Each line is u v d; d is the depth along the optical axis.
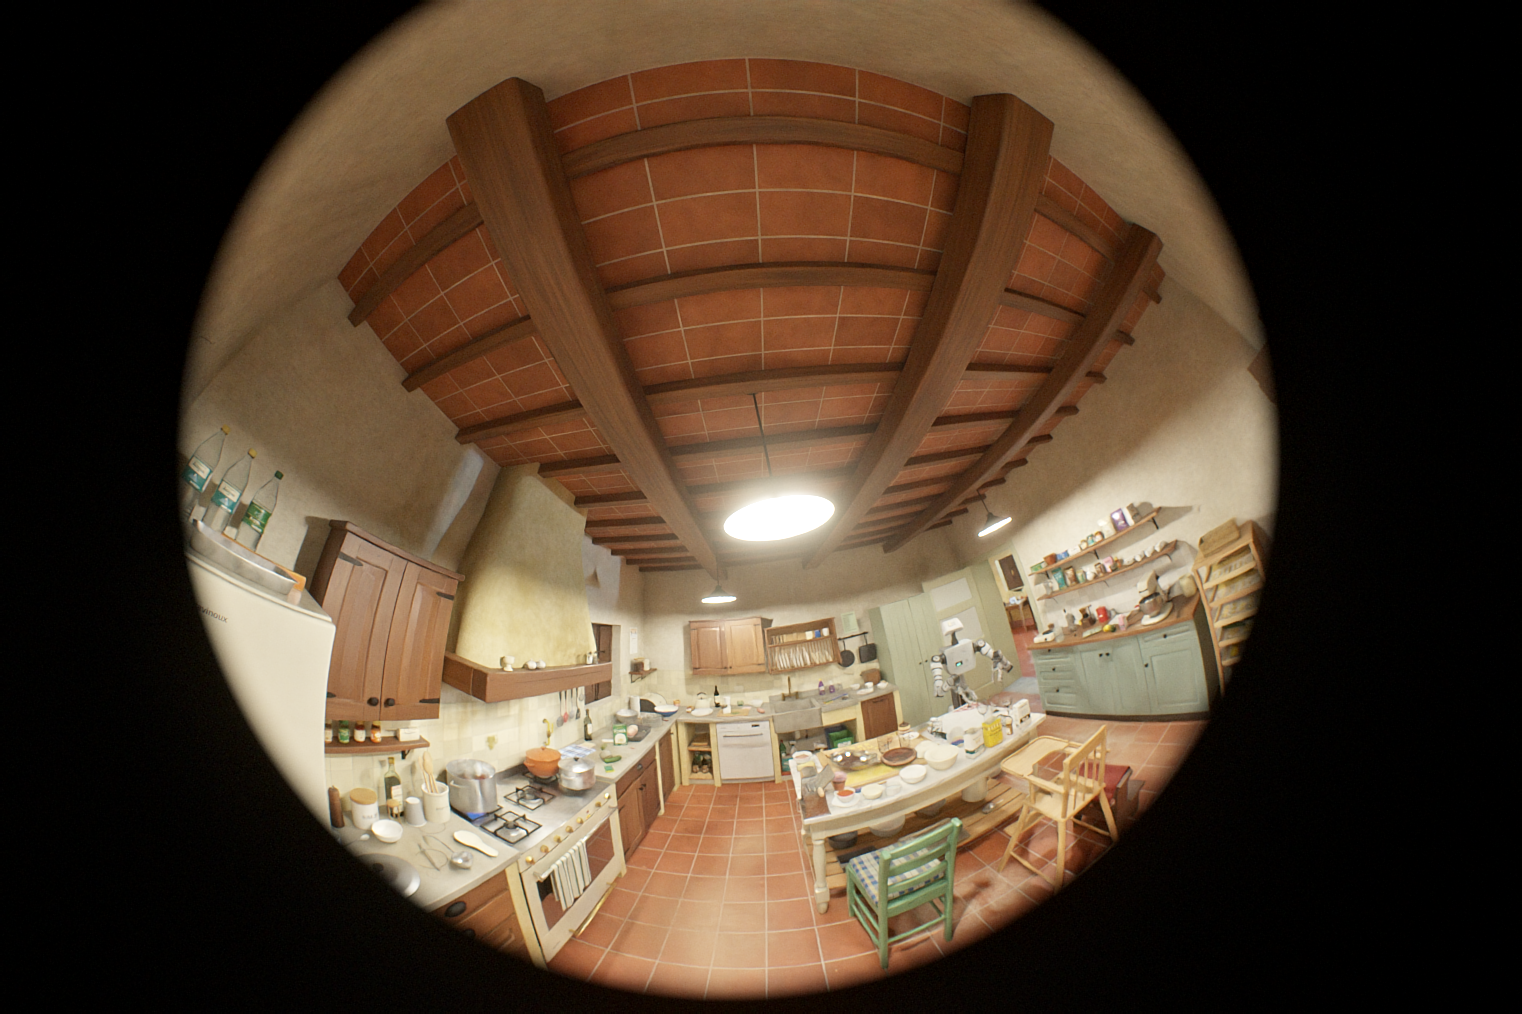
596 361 0.749
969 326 0.681
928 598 2.762
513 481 1.409
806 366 1.097
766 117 0.346
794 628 3.182
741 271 0.705
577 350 0.707
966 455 1.732
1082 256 0.443
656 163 0.466
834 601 3.349
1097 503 1.149
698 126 0.362
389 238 0.334
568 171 0.399
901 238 0.640
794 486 1.820
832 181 0.518
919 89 0.226
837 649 2.731
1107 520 1.003
